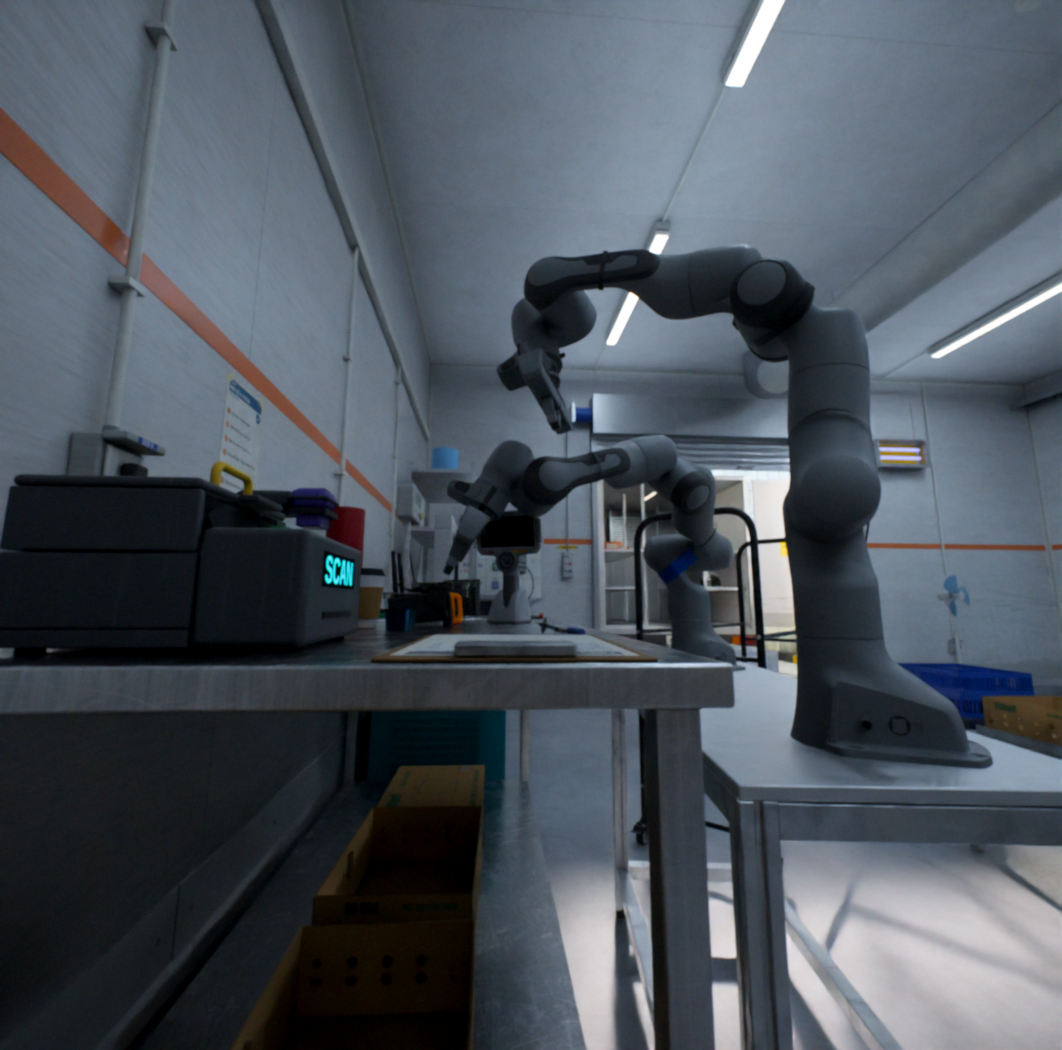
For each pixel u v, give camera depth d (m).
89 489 0.501
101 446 0.824
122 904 0.960
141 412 0.988
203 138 1.182
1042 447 5.790
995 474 5.808
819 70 2.483
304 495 0.905
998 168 2.651
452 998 0.932
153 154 0.958
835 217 3.428
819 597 0.750
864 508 0.688
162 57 0.985
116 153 0.911
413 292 4.283
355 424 2.549
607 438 5.485
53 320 0.787
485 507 1.135
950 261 3.069
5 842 0.723
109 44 0.891
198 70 1.157
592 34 2.332
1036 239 3.622
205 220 1.195
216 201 1.241
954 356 5.338
